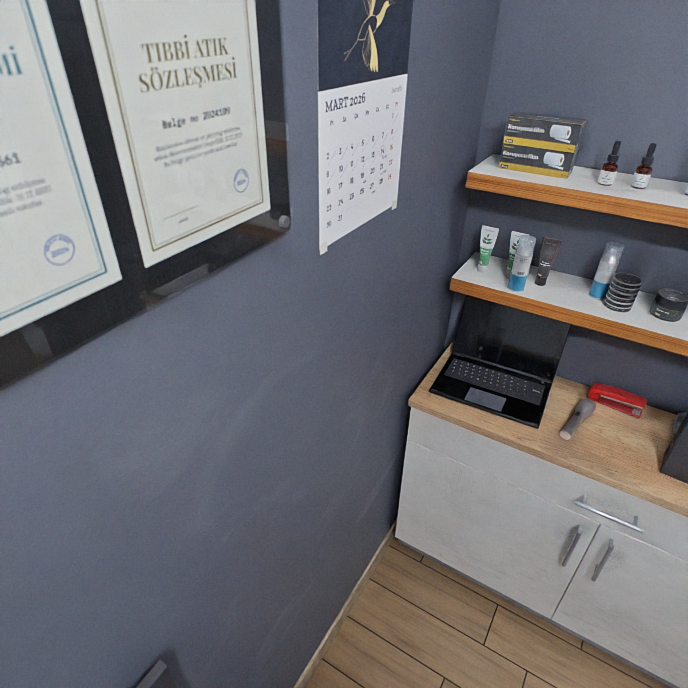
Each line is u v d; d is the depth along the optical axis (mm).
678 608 1366
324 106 727
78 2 384
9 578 516
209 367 689
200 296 629
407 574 1906
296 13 618
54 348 458
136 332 558
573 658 1670
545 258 1341
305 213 773
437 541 1796
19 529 508
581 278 1421
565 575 1535
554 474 1364
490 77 1300
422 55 944
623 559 1383
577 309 1278
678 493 1222
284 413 918
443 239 1406
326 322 948
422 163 1107
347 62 742
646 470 1281
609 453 1327
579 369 1573
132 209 483
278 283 769
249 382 786
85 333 482
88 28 396
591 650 1691
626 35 1114
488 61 1266
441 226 1355
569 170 1190
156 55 454
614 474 1269
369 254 1018
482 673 1629
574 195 1141
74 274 452
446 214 1360
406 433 1729
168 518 716
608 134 1224
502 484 1486
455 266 1600
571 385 1560
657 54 1102
